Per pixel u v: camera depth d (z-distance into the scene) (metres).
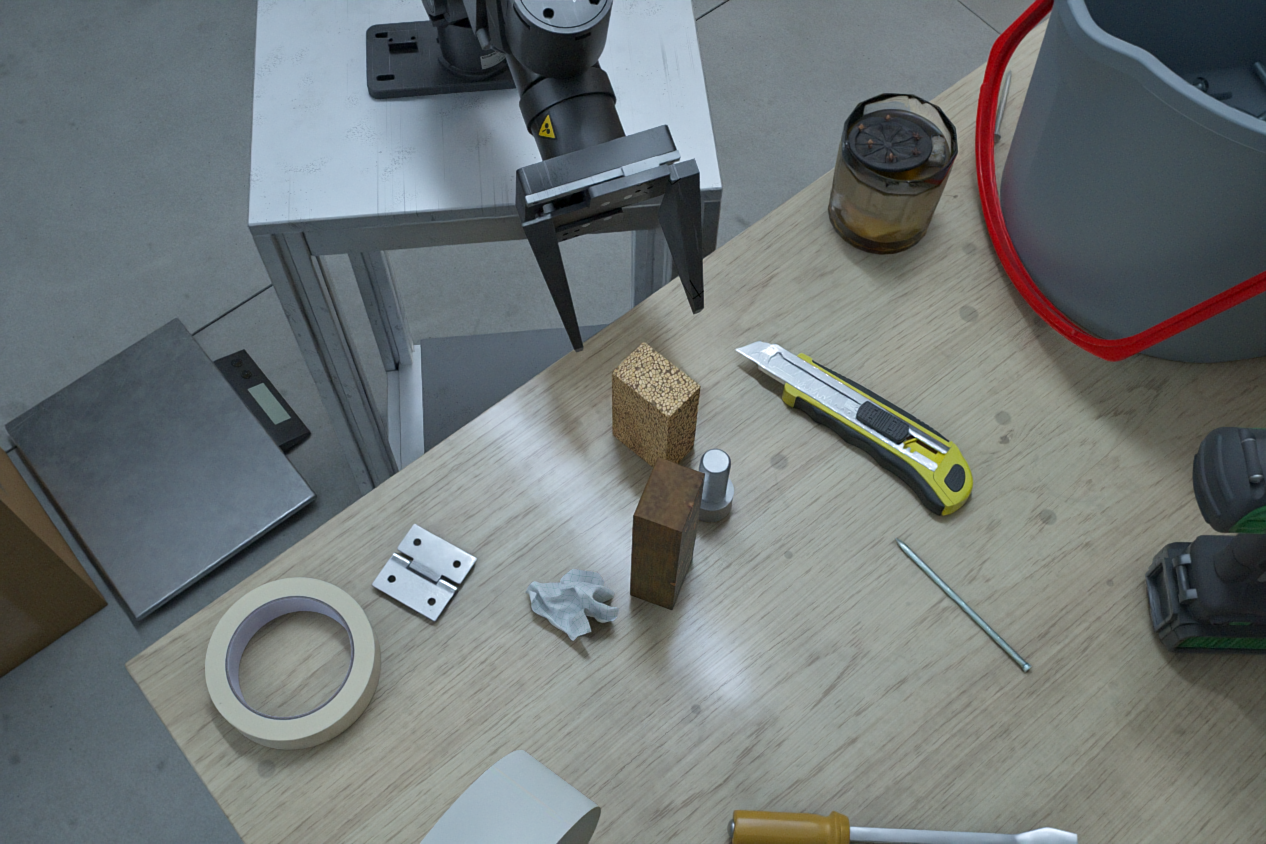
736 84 2.232
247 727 0.800
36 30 2.270
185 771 1.699
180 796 1.685
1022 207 0.955
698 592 0.869
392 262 2.060
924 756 0.822
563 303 0.837
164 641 0.849
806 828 0.778
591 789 0.810
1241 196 0.775
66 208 2.099
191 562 1.793
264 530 1.818
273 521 1.822
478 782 0.667
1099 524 0.895
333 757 0.817
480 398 1.669
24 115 2.184
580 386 0.938
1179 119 0.754
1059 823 0.804
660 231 1.588
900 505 0.899
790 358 0.931
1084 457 0.918
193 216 2.095
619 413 0.882
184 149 2.156
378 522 0.889
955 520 0.895
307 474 1.893
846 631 0.858
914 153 0.931
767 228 1.002
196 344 1.949
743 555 0.881
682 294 0.974
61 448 1.869
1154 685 0.844
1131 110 0.780
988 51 2.274
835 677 0.844
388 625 0.856
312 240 1.077
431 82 1.102
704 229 1.117
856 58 2.262
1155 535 0.892
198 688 0.835
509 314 2.019
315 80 1.114
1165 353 0.945
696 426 0.925
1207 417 0.933
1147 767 0.820
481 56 1.085
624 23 1.148
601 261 2.066
